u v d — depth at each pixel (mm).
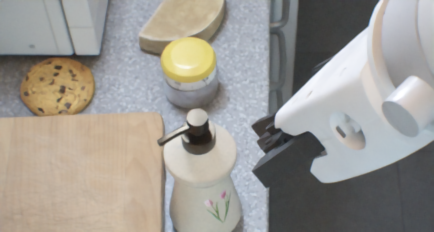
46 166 853
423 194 1886
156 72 950
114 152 861
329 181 417
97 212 820
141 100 927
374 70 342
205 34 959
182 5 970
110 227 809
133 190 833
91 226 811
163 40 944
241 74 945
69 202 827
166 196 854
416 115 306
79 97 918
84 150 863
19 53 949
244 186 858
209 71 880
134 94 932
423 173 1918
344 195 1890
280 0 1571
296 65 2117
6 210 824
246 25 988
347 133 377
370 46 343
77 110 913
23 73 954
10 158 860
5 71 957
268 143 439
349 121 365
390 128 344
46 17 896
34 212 821
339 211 1866
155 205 823
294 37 1663
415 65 312
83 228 810
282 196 1893
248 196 851
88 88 927
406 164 1934
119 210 820
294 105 398
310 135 400
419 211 1860
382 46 333
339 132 380
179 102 909
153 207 821
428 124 315
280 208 1875
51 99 915
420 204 1871
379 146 356
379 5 347
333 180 412
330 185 1907
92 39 924
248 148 885
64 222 814
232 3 1010
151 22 957
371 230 1836
